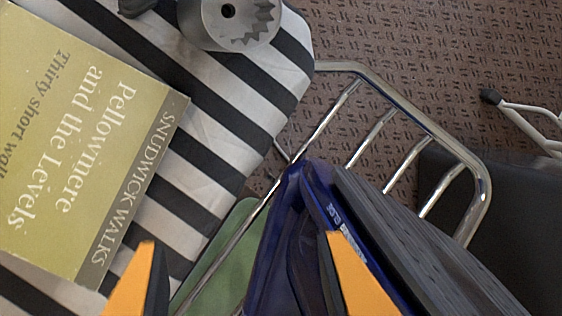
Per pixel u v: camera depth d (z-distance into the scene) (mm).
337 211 298
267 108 346
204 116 336
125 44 328
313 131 386
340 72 375
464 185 1097
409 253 259
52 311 307
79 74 296
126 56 328
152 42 332
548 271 903
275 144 1166
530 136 1302
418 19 1276
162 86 306
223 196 335
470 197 1079
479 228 1051
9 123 286
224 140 338
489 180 394
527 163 1045
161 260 118
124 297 107
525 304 940
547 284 903
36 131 289
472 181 1078
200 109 336
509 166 1015
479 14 1317
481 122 1297
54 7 320
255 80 345
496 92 1275
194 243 330
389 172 1231
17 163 285
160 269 116
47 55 293
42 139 289
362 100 1228
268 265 367
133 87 303
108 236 293
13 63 288
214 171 335
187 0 315
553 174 935
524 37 1343
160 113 305
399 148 1242
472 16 1312
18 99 288
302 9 1209
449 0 1300
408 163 395
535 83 1341
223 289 760
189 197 330
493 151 1207
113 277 316
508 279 977
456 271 283
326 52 1215
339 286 104
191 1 306
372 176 1221
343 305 99
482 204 392
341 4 1232
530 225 943
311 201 326
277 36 351
